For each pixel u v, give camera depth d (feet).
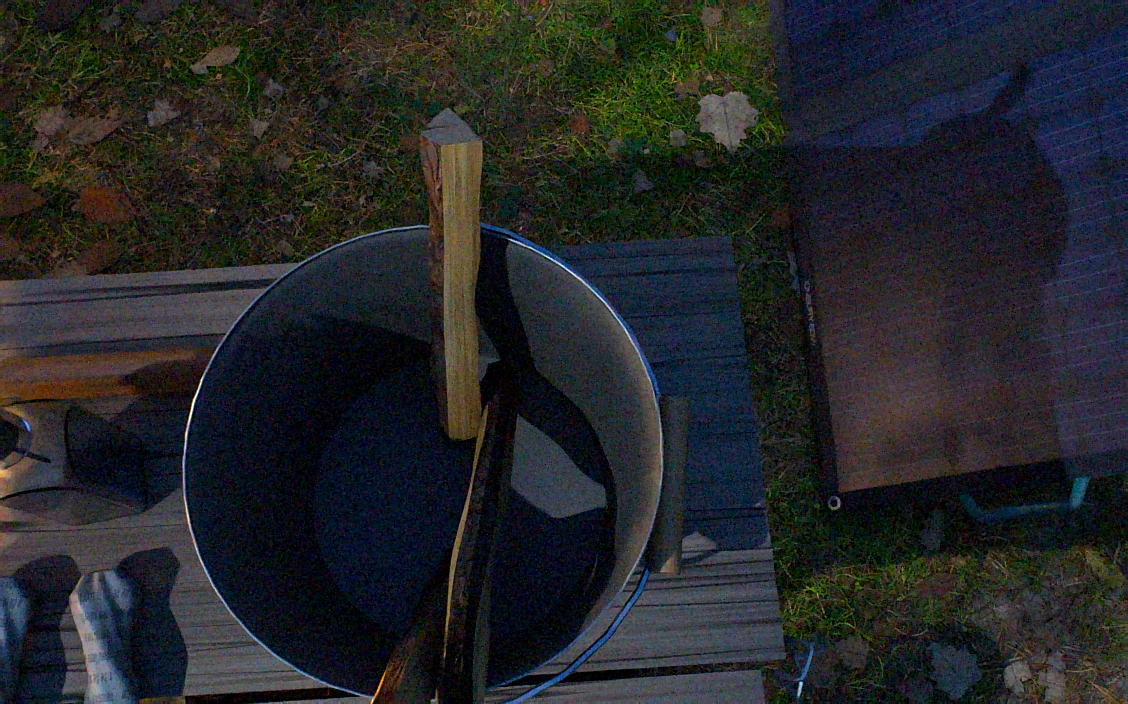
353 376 2.396
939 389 4.734
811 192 5.259
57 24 5.585
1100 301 4.385
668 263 2.593
